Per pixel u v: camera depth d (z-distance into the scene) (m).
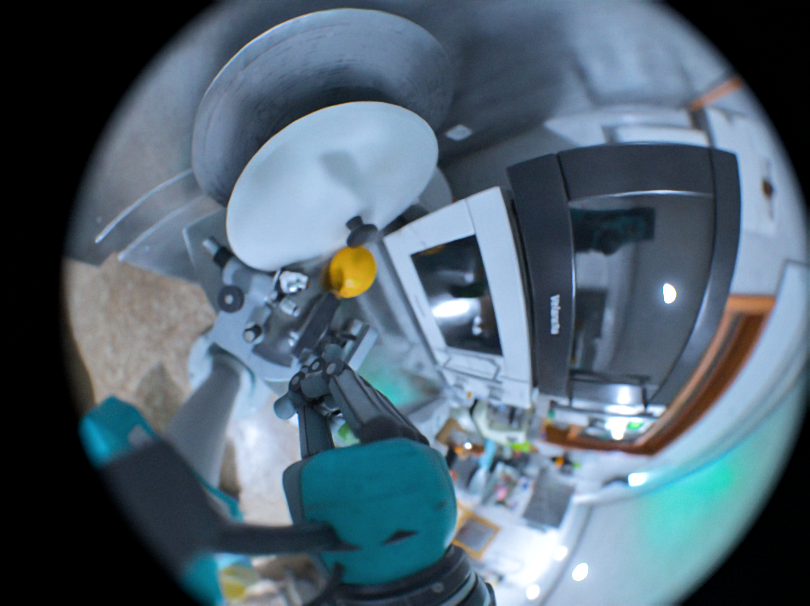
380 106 0.065
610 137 0.197
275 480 0.500
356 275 0.231
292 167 0.067
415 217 0.360
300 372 0.077
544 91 0.140
